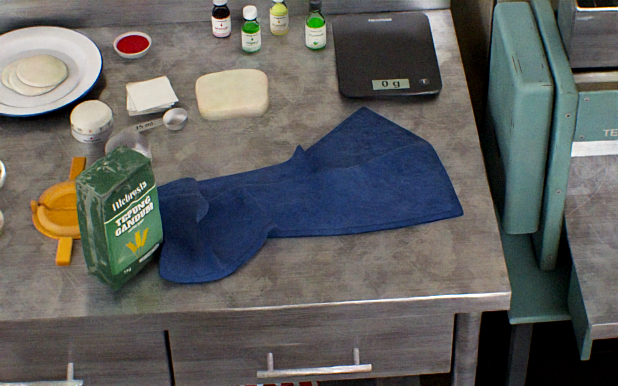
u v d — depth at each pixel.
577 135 2.334
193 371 2.273
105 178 2.095
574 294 2.420
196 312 2.175
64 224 2.294
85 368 2.255
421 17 2.636
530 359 3.198
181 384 2.293
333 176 2.326
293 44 2.615
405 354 2.277
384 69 2.532
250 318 2.190
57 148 2.430
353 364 2.285
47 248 2.267
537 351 3.214
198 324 2.193
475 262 2.232
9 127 2.471
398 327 2.233
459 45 2.782
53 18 2.639
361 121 2.459
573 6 2.286
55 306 2.181
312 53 2.595
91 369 2.257
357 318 2.205
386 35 2.600
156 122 2.451
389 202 2.322
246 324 2.199
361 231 2.276
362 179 2.344
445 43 2.610
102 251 2.147
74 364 2.247
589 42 2.330
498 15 2.429
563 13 2.350
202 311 2.174
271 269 2.229
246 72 2.520
